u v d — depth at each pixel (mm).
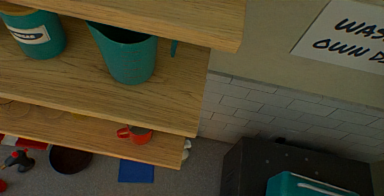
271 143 1066
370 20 602
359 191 1029
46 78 610
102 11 315
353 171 1062
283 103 953
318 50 710
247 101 983
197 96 643
